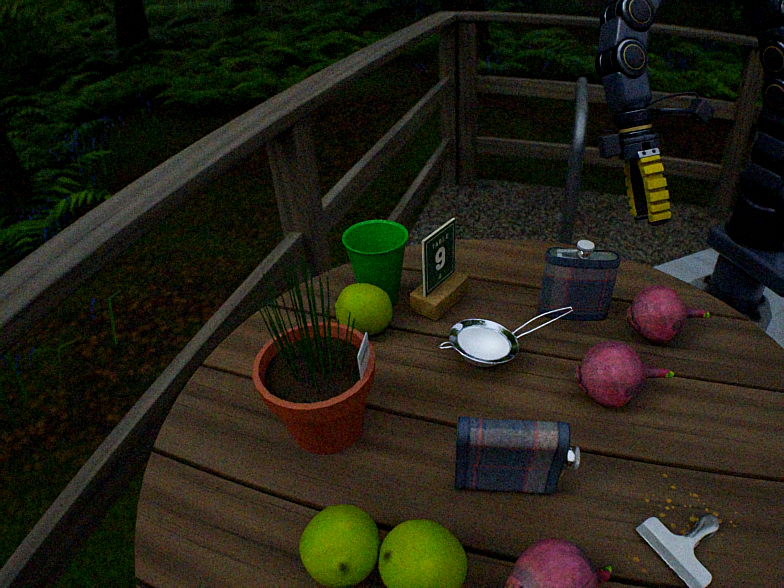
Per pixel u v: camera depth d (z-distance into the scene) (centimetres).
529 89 260.3
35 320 58.8
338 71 143.2
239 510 45.5
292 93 125.8
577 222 264.6
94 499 75.9
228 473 49.1
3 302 57.6
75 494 72.5
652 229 255.5
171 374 94.9
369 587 39.1
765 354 56.7
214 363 62.3
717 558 37.5
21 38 583.4
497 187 302.0
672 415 51.0
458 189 303.0
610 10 51.6
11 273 63.4
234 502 46.2
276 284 127.5
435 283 66.8
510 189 299.9
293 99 120.8
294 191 129.3
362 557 36.2
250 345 64.7
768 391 51.9
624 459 47.6
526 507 44.3
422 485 47.1
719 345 58.9
